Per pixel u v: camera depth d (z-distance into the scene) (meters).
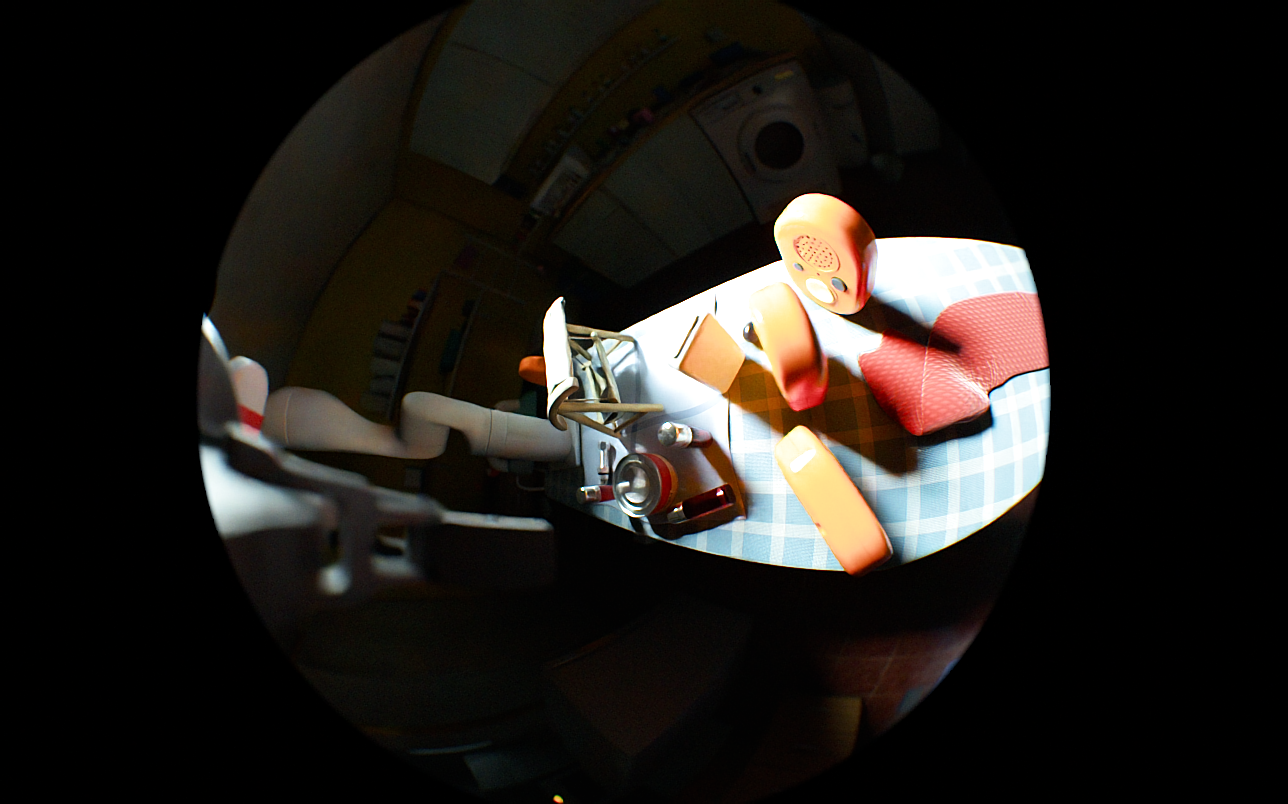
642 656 0.523
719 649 0.518
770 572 0.728
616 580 1.331
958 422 0.063
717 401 0.265
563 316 0.283
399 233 1.129
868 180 0.533
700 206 1.052
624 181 0.941
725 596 0.824
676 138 0.680
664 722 0.234
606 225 1.241
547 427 0.439
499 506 1.181
